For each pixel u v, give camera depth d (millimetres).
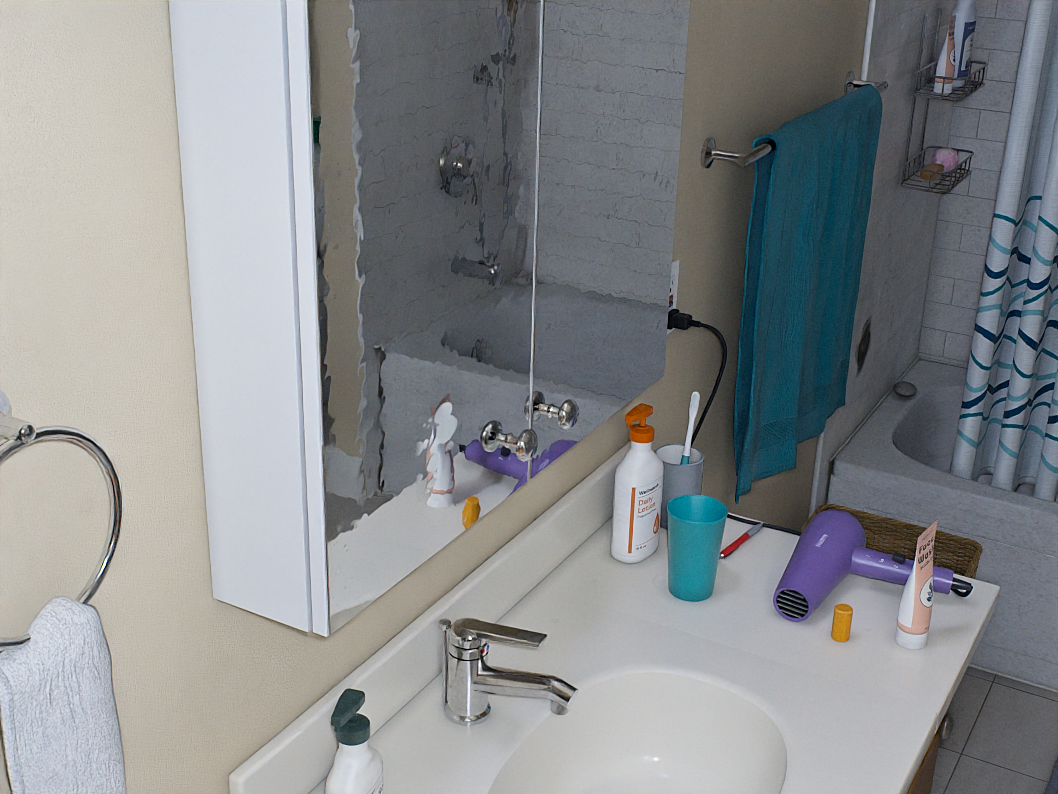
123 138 1061
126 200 1078
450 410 1322
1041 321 2976
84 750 1070
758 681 1680
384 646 1569
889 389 3573
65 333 1052
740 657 1727
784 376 2436
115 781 1108
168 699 1257
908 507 3140
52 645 1024
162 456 1179
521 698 1636
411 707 1614
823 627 1794
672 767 1713
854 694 1661
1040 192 3023
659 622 1795
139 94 1066
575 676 1678
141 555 1183
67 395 1068
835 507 3050
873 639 1772
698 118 2068
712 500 1849
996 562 3075
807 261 2369
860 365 3245
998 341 3098
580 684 1664
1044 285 2935
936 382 3640
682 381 2249
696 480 1994
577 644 1744
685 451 2030
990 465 3284
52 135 1000
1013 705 3057
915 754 1560
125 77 1050
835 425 3164
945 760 2873
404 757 1530
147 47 1063
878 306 3280
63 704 1042
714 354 2357
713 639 1762
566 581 1883
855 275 2719
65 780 1062
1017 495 3050
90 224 1051
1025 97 2820
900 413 3449
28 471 1049
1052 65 2907
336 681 1507
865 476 3159
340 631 1492
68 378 1065
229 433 1195
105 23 1021
